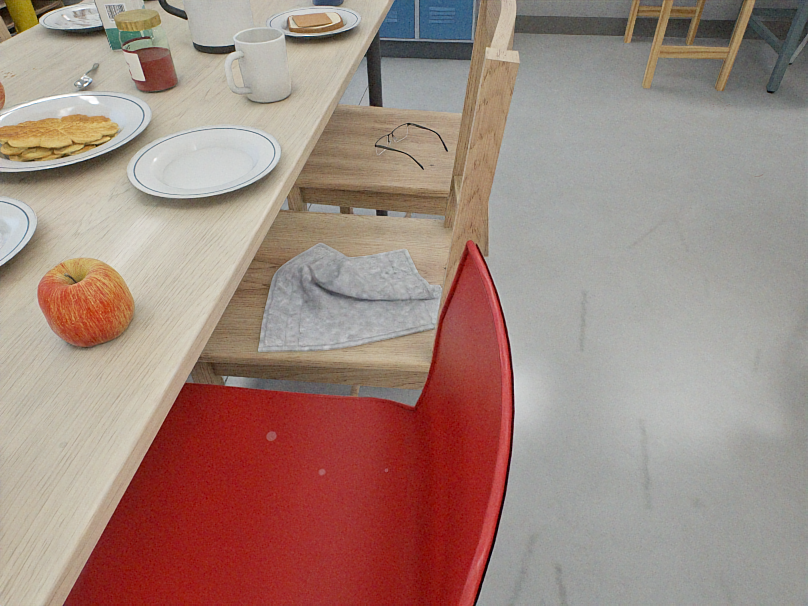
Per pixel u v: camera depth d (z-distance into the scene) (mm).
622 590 1078
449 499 598
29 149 797
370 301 1003
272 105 943
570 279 1749
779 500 1206
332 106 965
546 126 2522
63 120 891
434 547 614
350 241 1143
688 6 3237
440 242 1135
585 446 1312
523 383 1452
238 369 969
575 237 1909
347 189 1321
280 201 752
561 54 3177
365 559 678
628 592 1075
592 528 1168
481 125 630
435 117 1558
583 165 2263
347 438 791
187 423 807
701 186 2132
